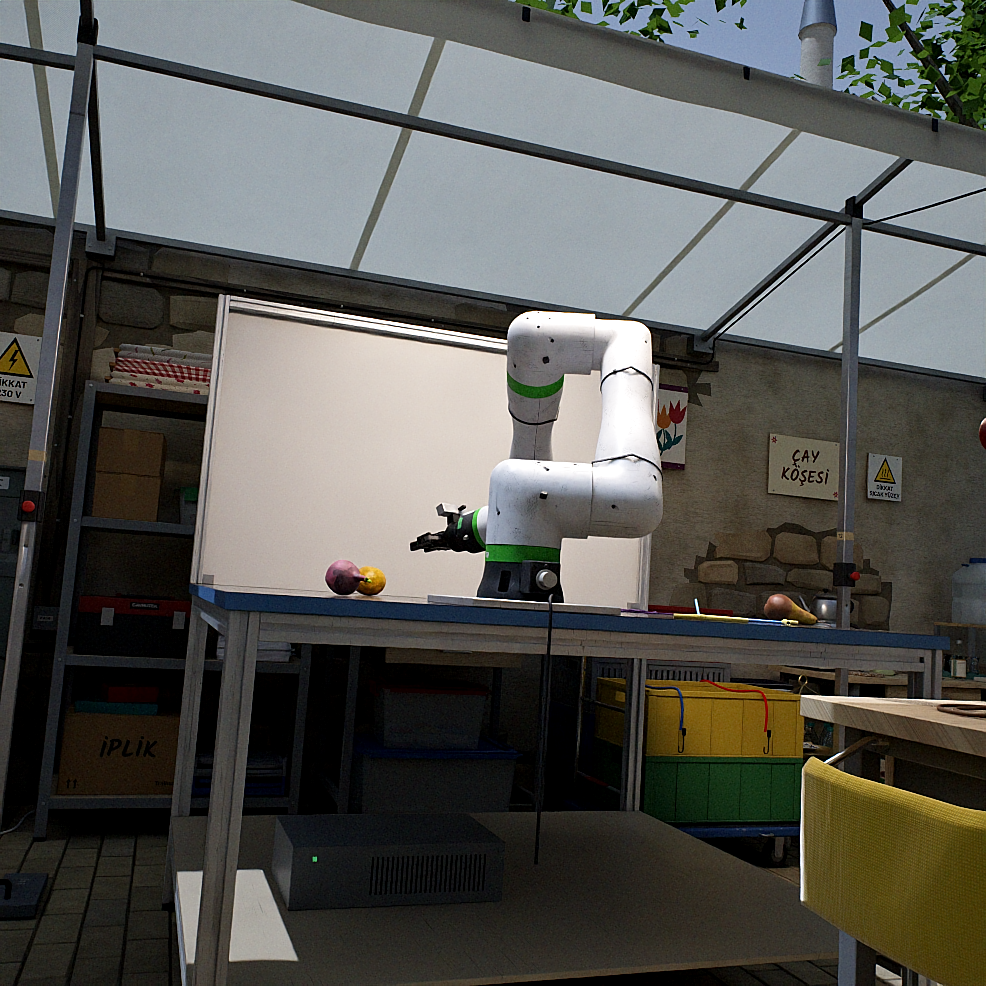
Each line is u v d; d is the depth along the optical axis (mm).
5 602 3127
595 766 3429
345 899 1835
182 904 1796
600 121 3064
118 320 3616
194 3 2616
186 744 2480
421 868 1888
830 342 4499
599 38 2704
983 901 814
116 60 2646
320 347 2726
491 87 2918
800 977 2266
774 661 1730
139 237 3595
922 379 4829
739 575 4409
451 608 1522
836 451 4589
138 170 3269
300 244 3692
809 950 1774
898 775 1124
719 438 4416
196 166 3251
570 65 2664
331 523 2697
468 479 2845
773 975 2268
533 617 1568
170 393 3194
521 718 4003
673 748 3128
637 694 2929
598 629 1606
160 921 2351
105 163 3233
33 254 3523
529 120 3050
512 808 3875
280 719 3702
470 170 3265
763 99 2862
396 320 3948
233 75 2740
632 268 3876
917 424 4796
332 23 2685
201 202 3438
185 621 3182
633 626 1628
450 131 2939
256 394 2655
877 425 4708
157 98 2951
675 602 4267
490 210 3479
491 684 3971
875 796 945
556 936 1758
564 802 3408
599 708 3450
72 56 2605
